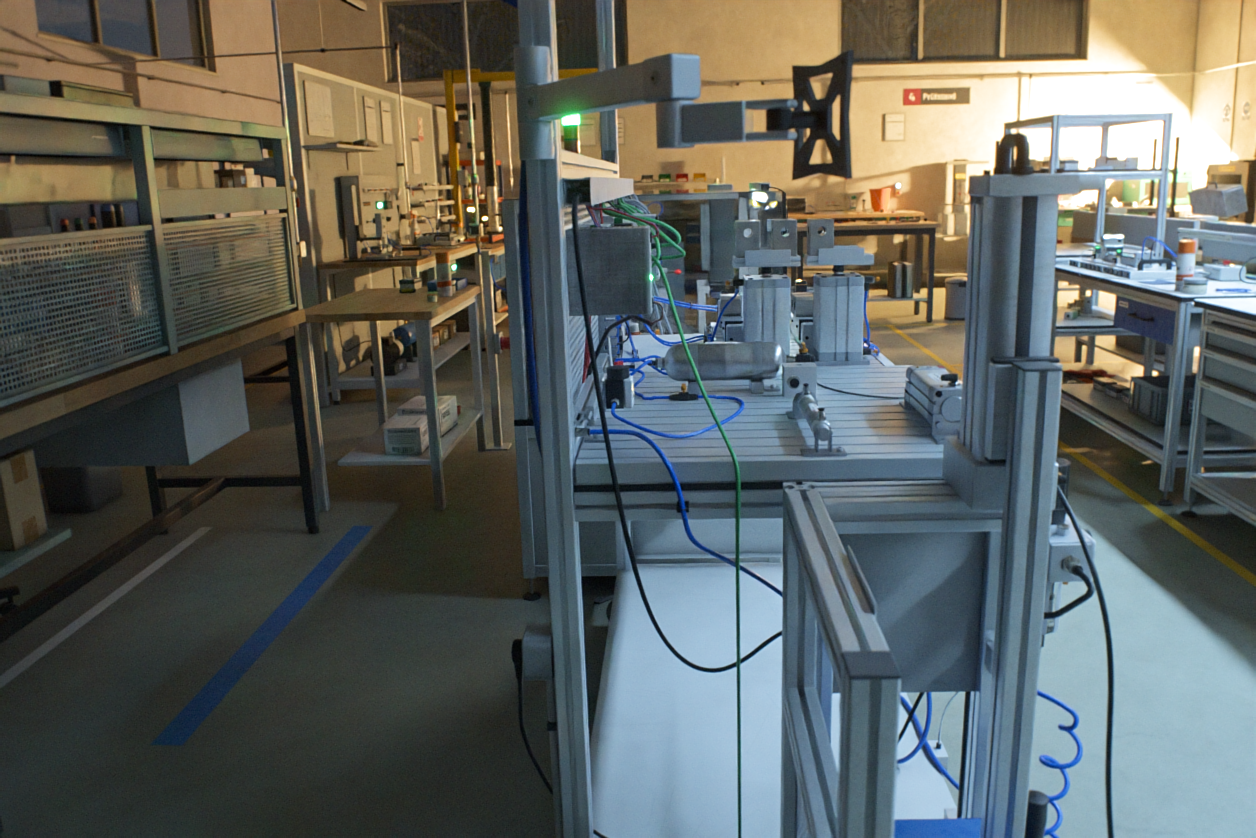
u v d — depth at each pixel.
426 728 2.439
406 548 3.679
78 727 2.470
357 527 3.924
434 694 2.605
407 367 6.535
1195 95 11.341
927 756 1.911
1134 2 11.197
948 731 2.348
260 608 3.177
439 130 9.205
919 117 11.615
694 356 1.818
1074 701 2.456
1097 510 3.838
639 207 2.545
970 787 1.522
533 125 1.241
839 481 1.403
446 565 3.502
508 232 2.936
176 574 3.482
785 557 1.332
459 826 2.055
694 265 11.942
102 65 8.043
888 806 0.847
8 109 2.037
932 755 1.895
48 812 2.119
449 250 6.875
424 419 4.267
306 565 3.537
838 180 11.828
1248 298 3.564
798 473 1.403
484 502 4.191
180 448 2.966
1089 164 11.645
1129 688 2.505
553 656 1.488
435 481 4.084
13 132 2.139
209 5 9.959
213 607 3.193
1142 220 5.457
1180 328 3.699
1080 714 2.395
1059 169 1.114
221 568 3.529
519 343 3.007
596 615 3.059
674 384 1.940
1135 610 2.951
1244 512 3.325
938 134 11.649
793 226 2.038
